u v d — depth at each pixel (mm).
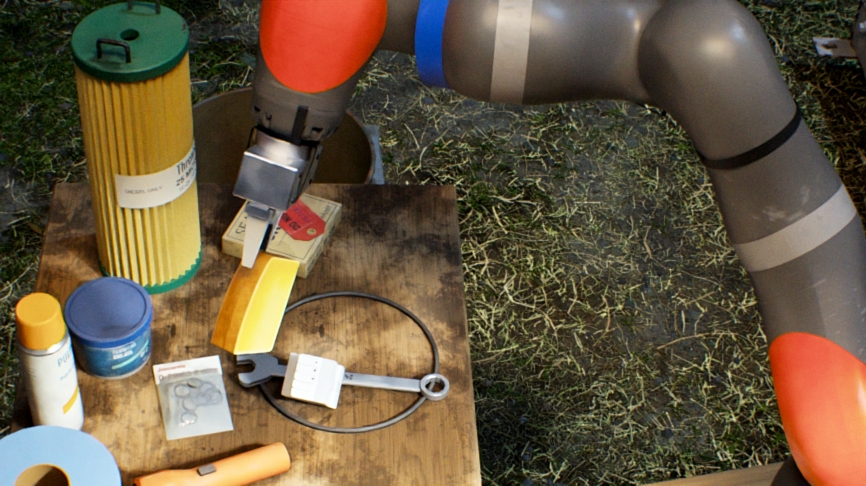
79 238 2079
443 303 2043
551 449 2974
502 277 3294
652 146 3642
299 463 1839
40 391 1761
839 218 1500
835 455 1504
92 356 1871
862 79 3912
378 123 3625
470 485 1835
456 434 1889
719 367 3157
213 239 2096
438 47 1505
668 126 3701
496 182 3508
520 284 3283
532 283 3288
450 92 3728
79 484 1558
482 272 3300
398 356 1971
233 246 2062
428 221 2152
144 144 1830
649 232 3429
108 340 1844
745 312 3275
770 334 1553
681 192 3531
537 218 3433
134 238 1945
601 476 2936
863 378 1490
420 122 3639
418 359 1970
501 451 2962
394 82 3740
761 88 1424
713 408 3078
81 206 2124
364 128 2644
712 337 3216
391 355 1972
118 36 1784
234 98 2703
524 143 3613
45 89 3637
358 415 1898
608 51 1514
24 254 3234
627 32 1524
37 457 1578
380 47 1609
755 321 3254
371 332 1997
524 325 3200
